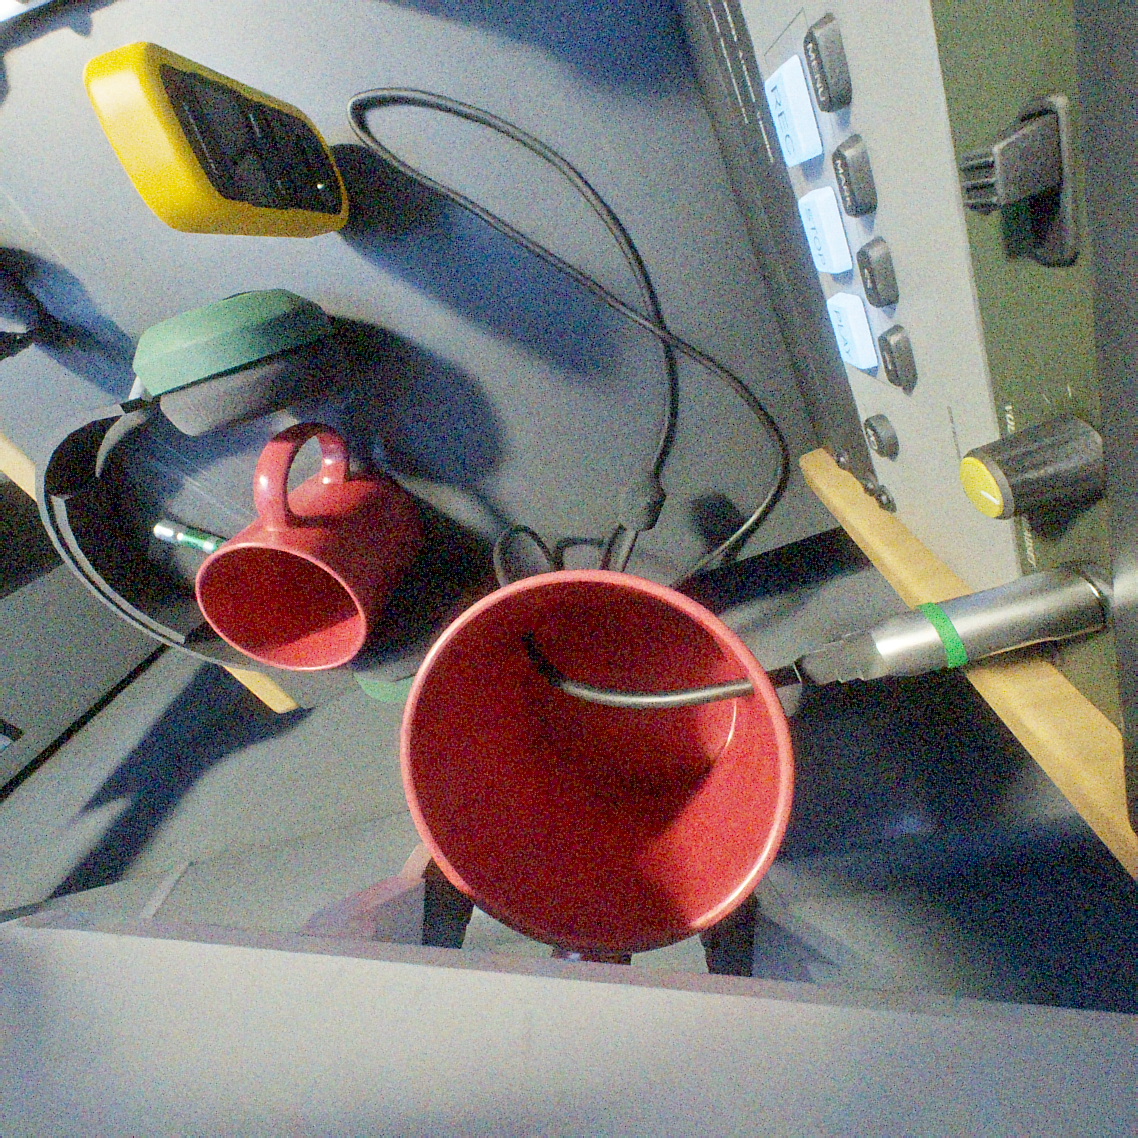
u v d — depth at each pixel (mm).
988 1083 69
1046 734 129
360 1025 73
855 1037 75
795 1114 64
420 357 286
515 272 260
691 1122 63
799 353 246
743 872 105
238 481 335
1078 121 66
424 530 343
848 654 114
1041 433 89
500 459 313
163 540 364
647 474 266
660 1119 63
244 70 228
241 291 275
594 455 307
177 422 235
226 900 389
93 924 91
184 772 685
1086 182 55
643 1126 62
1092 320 77
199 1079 65
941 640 106
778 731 105
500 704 180
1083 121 52
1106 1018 81
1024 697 137
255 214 179
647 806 186
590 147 232
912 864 233
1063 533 107
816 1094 67
